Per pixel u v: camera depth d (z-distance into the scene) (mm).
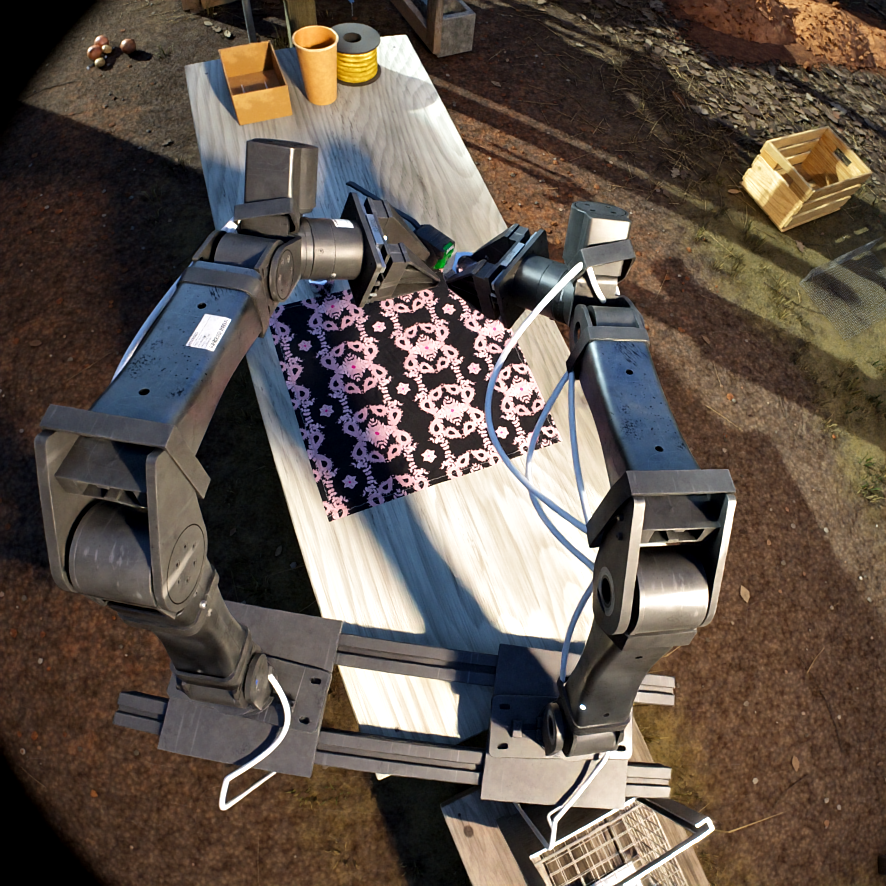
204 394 353
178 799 1233
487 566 796
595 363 477
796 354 2195
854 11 3840
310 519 769
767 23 3191
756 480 1940
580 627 790
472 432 871
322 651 667
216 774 1277
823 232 2564
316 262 526
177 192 1905
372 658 682
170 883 1146
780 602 1780
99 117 1970
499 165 2272
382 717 693
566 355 965
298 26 1598
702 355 2104
